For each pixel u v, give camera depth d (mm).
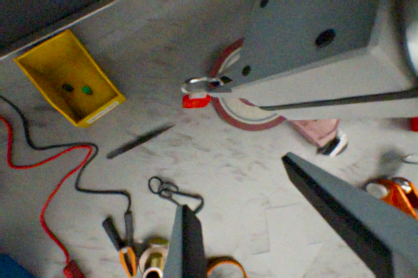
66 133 263
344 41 58
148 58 286
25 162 254
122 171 270
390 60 55
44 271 249
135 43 284
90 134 267
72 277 238
